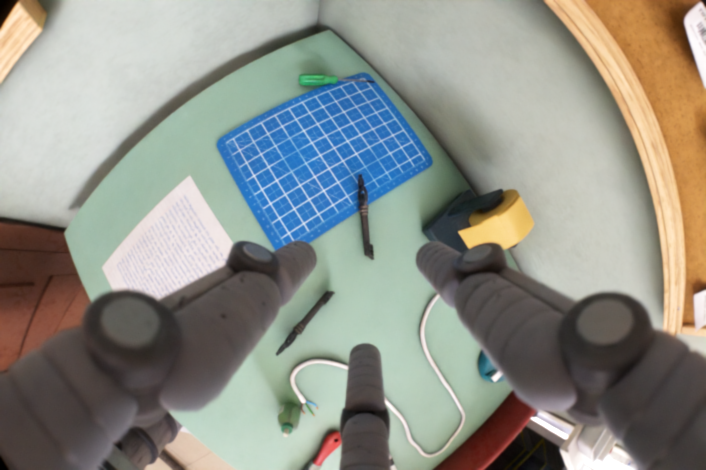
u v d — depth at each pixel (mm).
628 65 80
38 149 116
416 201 377
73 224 229
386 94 380
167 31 187
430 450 356
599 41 76
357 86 366
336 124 352
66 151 174
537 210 314
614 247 211
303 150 338
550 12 114
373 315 349
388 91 381
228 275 51
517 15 144
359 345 108
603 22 75
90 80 139
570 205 253
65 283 330
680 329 113
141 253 271
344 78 361
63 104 121
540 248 352
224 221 308
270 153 326
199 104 304
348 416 72
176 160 293
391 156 369
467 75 261
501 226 254
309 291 330
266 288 52
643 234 159
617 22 63
